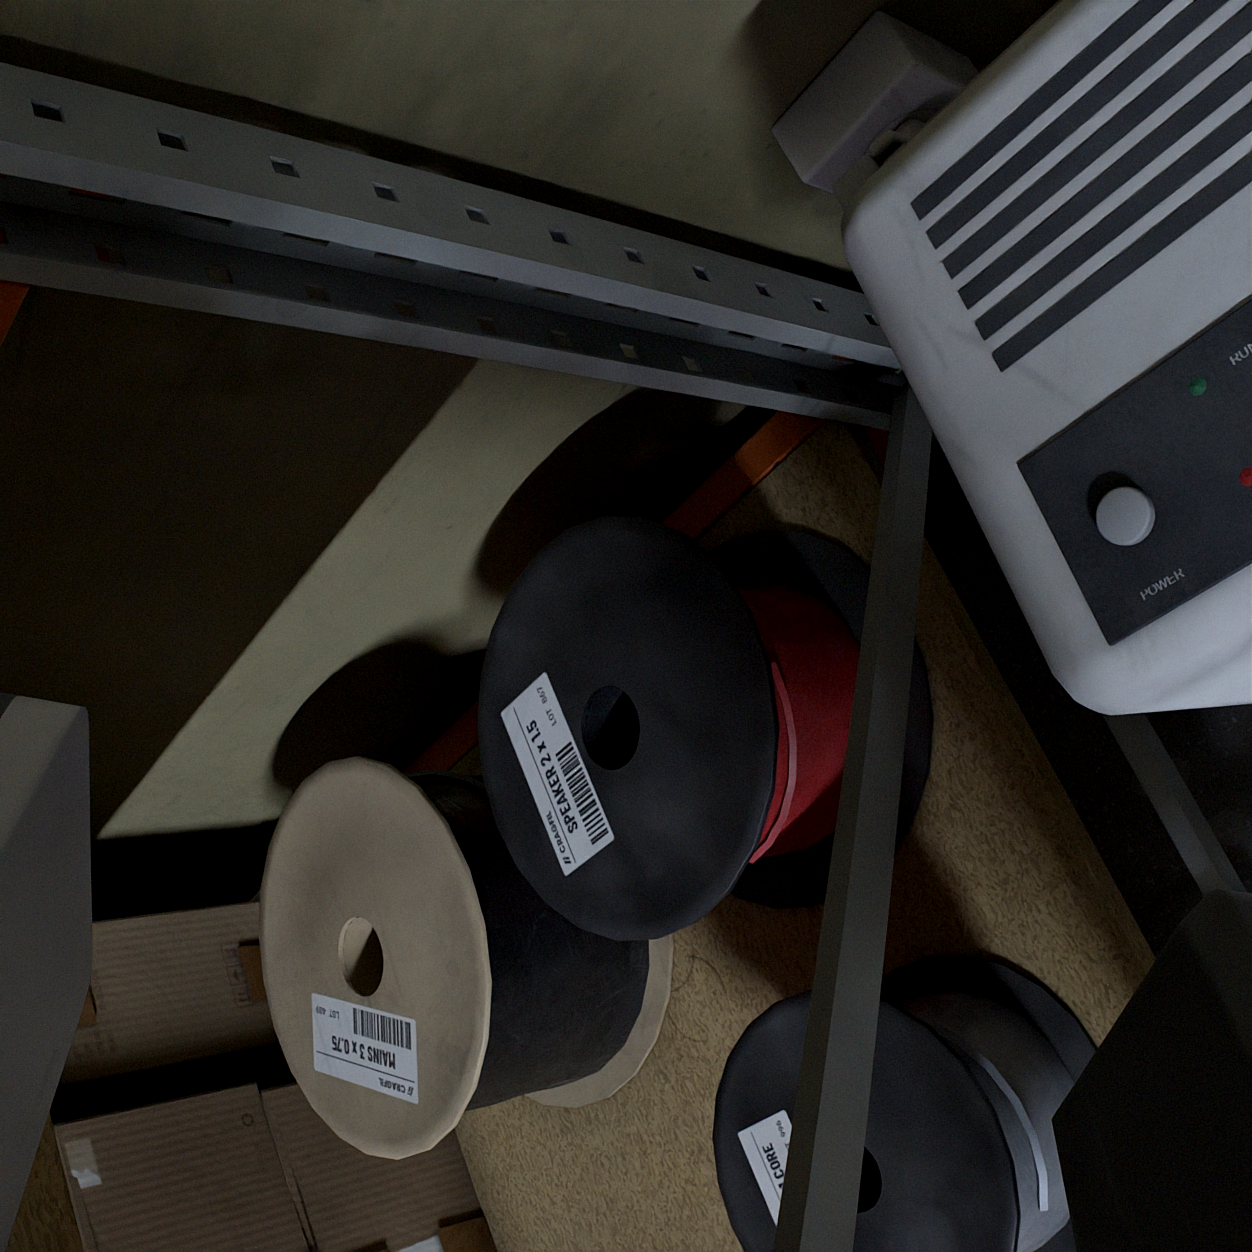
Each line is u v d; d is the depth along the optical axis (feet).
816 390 2.937
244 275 2.036
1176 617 1.390
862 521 2.940
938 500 3.571
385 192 2.085
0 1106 0.197
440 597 3.480
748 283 2.534
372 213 1.941
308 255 2.137
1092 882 2.557
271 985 3.543
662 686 2.665
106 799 3.741
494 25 2.023
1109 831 3.224
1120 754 3.208
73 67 1.810
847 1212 1.550
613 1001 3.290
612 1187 3.448
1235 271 1.341
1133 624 1.413
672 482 3.423
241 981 3.841
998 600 3.444
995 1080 2.414
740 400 2.712
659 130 2.347
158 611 3.042
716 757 2.568
